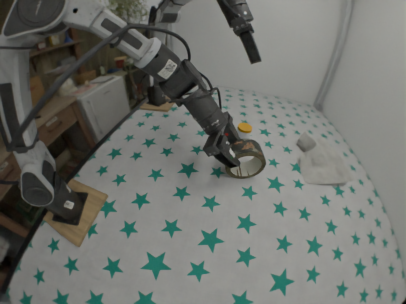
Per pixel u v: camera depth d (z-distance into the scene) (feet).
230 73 2.806
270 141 1.643
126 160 1.343
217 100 2.445
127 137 1.612
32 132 0.462
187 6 2.032
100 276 0.575
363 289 0.331
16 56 0.237
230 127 1.117
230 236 0.858
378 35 0.763
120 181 1.155
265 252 0.756
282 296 0.512
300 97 2.713
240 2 0.643
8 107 0.294
